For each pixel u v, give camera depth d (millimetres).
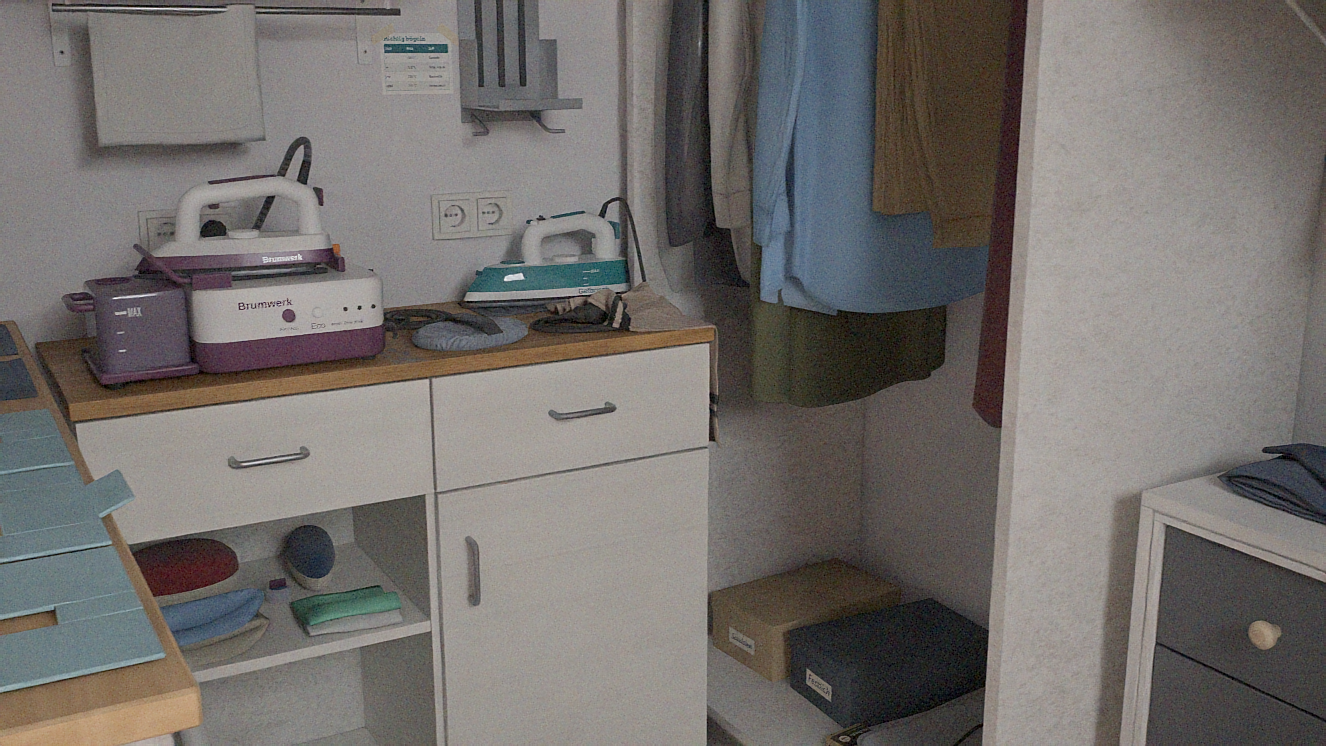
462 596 2005
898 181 2049
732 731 2329
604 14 2384
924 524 2664
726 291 2548
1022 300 1593
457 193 2307
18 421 1408
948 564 2614
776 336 2214
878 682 2297
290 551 2150
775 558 2744
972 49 1982
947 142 1986
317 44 2144
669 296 2486
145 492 1739
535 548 2052
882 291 2153
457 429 1945
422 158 2271
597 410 2017
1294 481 1595
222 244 1836
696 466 2172
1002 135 1682
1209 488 1685
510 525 2022
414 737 2157
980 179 2037
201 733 2115
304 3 2121
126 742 823
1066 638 1756
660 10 2355
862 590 2609
